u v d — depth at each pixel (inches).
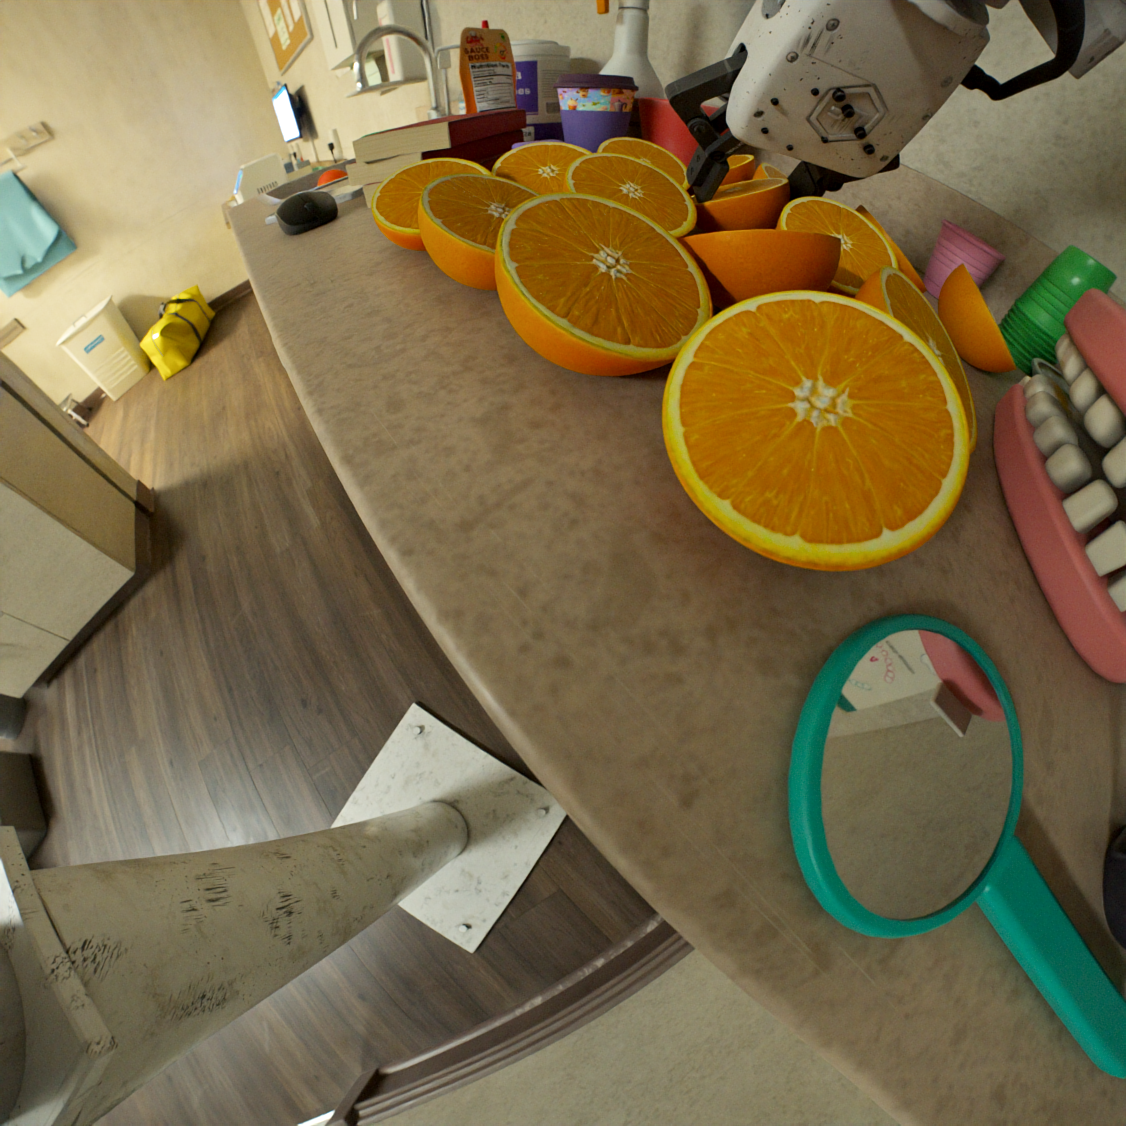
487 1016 22.40
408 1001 22.54
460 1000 23.10
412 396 5.38
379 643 38.79
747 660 3.71
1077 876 2.01
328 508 46.32
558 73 12.23
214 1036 16.29
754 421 3.49
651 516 4.44
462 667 3.75
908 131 3.45
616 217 4.59
